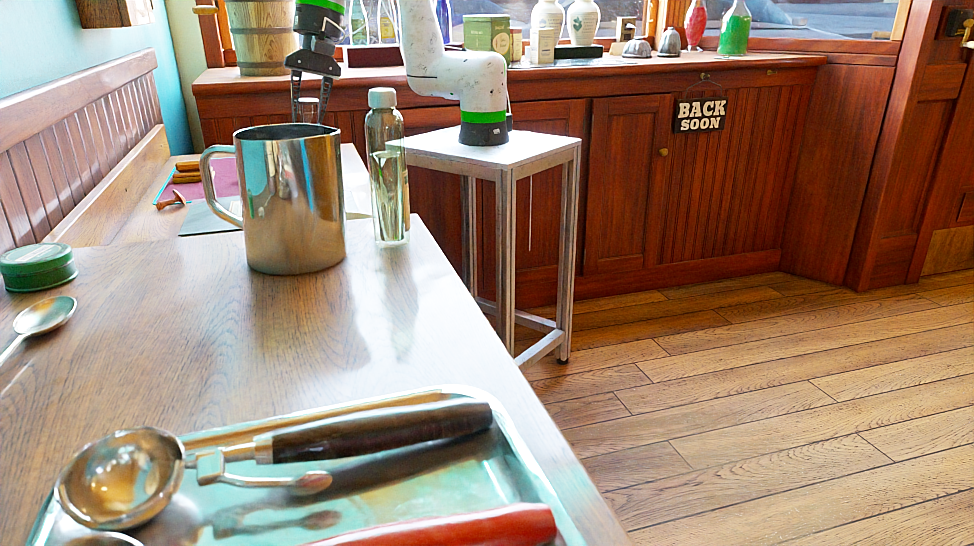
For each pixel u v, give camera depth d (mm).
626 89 2332
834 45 2481
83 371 473
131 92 1563
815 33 5938
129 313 560
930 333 2357
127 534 323
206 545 316
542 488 337
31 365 482
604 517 334
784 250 2855
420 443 374
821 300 2622
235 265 660
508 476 355
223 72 2198
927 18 2238
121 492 341
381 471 364
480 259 2413
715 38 2770
